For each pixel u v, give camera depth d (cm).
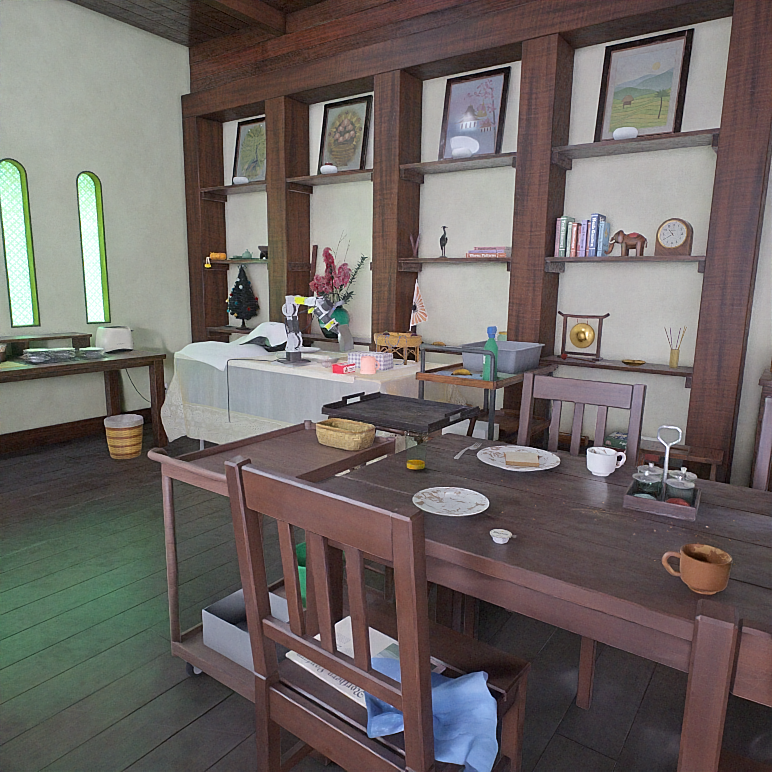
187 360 408.5
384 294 408.1
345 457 180.0
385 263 404.1
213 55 486.3
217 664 176.2
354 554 94.1
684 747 64.5
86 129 442.2
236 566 262.3
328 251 427.2
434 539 122.1
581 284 356.8
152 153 487.6
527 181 339.1
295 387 351.3
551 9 318.3
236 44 469.6
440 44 358.3
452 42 353.6
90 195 457.8
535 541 122.0
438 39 358.6
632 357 345.6
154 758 157.1
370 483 155.2
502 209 379.1
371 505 88.8
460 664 127.6
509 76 361.7
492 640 211.3
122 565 261.3
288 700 116.3
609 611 101.5
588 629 108.2
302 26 429.2
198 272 520.9
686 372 306.0
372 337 419.3
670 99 310.1
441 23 366.5
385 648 131.7
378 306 412.5
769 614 96.3
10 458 410.0
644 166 327.8
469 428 236.6
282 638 112.4
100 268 470.9
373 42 396.6
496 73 366.1
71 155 435.7
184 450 436.1
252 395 374.5
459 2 358.3
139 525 303.7
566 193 354.4
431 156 403.3
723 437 299.0
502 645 208.5
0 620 218.3
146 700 178.5
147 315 501.3
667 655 100.5
